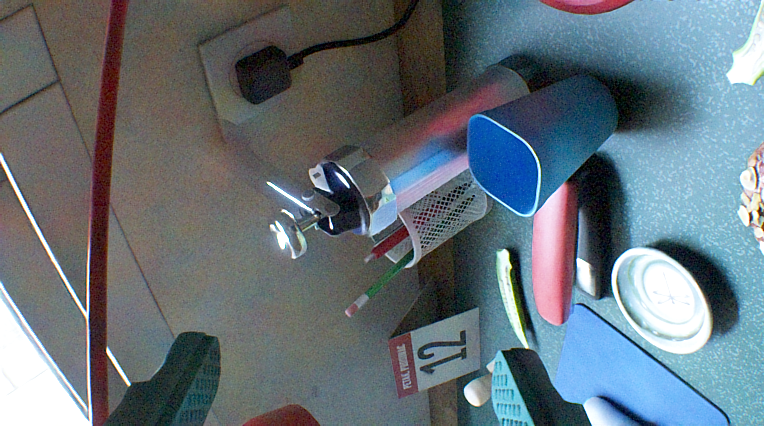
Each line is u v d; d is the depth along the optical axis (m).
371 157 0.452
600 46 0.458
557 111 0.441
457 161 0.485
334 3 0.593
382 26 0.643
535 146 0.417
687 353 0.536
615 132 0.489
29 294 0.534
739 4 0.350
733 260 0.449
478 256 0.736
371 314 0.866
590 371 0.663
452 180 0.634
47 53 0.443
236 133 0.514
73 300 0.571
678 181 0.460
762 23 0.331
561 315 0.561
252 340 0.743
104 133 0.262
